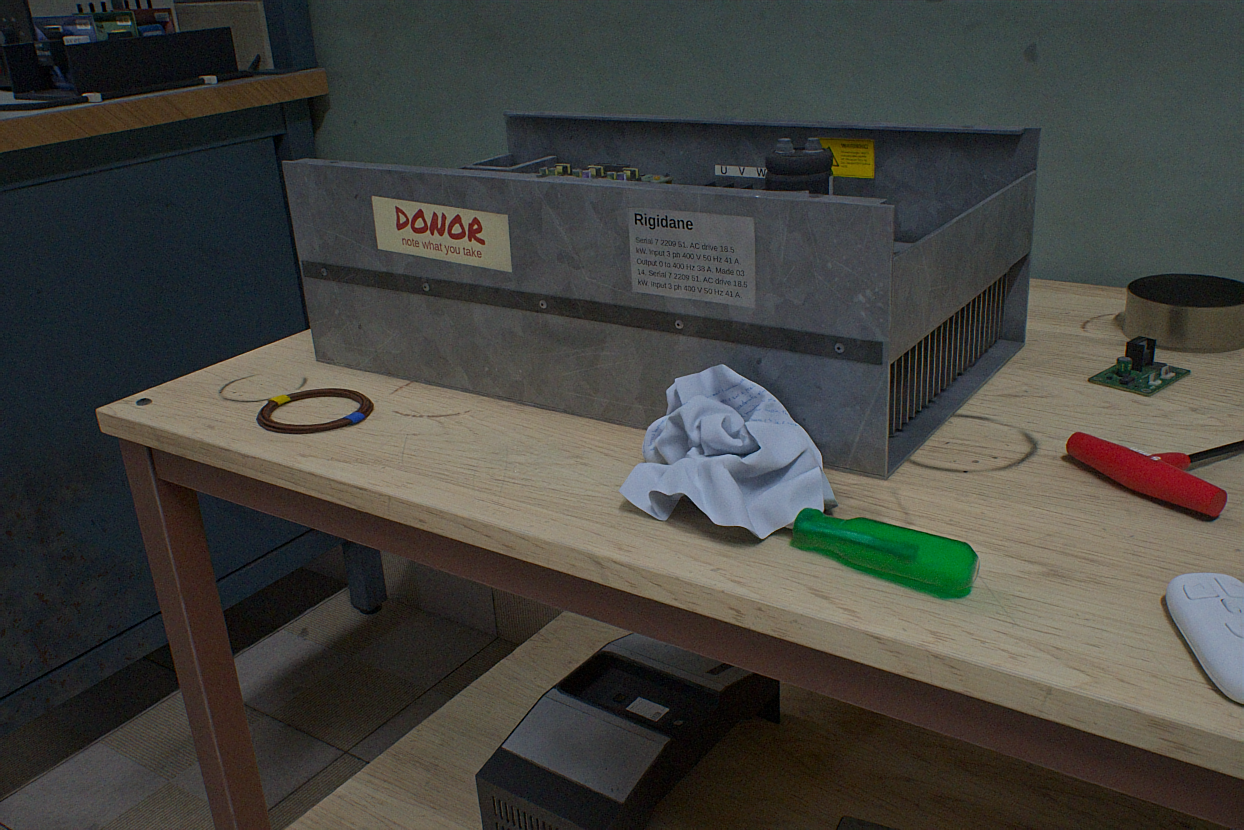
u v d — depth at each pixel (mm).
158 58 1330
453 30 1355
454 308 846
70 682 1365
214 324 1449
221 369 957
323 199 886
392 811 1128
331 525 784
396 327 889
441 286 845
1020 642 528
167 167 1359
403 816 1120
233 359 979
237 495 838
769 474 646
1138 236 1004
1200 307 840
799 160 847
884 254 639
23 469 1277
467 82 1370
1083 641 526
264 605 1815
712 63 1179
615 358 775
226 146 1420
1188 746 473
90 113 1232
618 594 649
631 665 1156
